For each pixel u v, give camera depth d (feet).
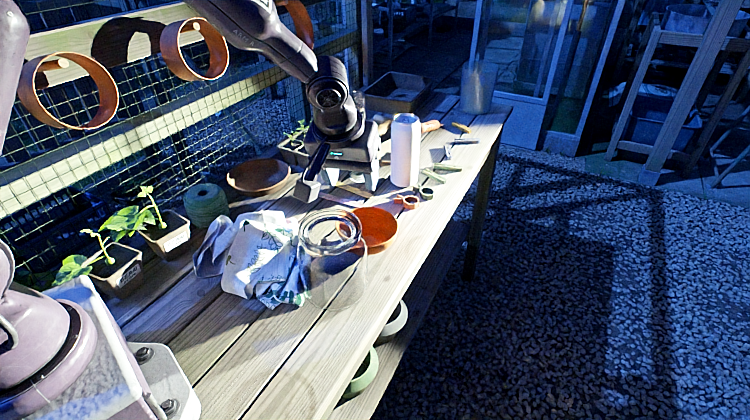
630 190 7.716
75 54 1.777
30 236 6.552
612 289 5.747
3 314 1.111
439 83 12.326
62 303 1.411
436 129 3.920
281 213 2.720
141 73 13.137
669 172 8.229
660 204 7.416
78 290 1.568
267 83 3.519
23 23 0.978
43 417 1.180
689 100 6.829
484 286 5.782
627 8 17.190
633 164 8.485
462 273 5.837
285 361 1.986
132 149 2.590
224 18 1.257
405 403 4.494
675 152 7.904
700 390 4.544
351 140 1.719
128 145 2.559
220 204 2.696
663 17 7.500
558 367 4.779
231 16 1.254
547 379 4.690
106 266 2.214
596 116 10.370
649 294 5.671
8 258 1.101
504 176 8.182
